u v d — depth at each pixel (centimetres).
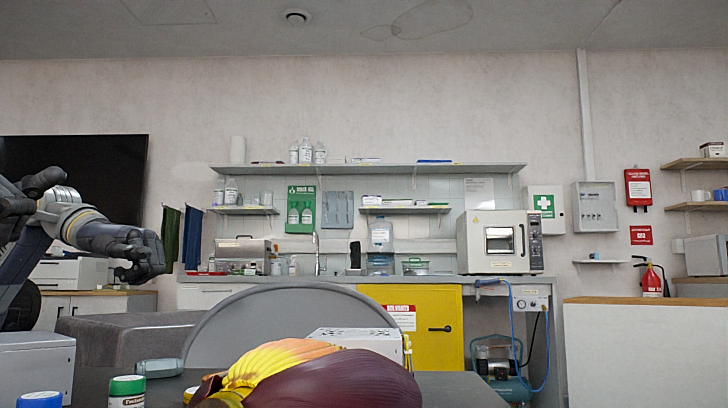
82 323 169.6
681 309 212.7
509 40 353.3
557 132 357.6
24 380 45.3
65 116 377.5
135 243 64.8
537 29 337.8
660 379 213.1
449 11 315.8
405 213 351.5
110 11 317.0
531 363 319.3
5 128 378.1
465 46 362.4
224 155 366.3
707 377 204.7
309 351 30.9
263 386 25.9
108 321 198.3
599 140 355.2
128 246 62.8
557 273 340.9
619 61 364.4
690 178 347.6
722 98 356.2
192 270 353.1
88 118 376.3
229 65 378.2
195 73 378.4
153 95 377.0
